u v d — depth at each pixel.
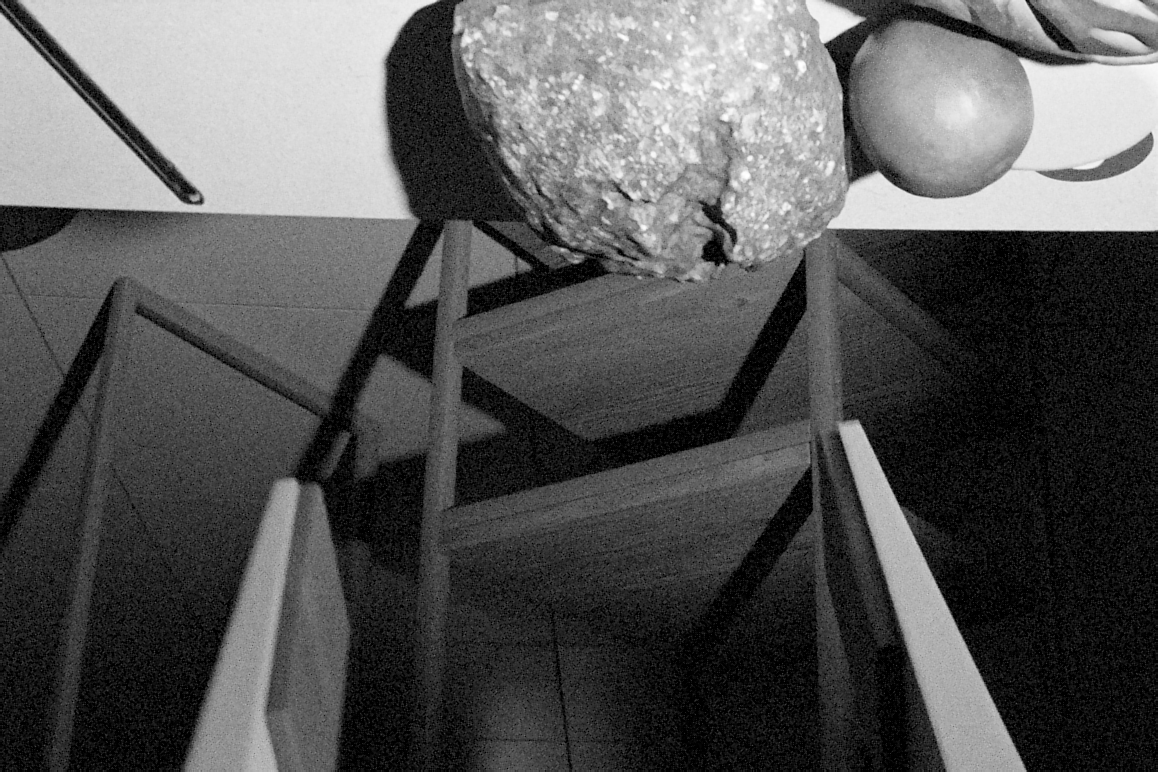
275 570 0.153
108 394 2.328
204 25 0.786
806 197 0.772
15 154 0.858
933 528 1.975
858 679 0.159
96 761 4.269
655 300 1.985
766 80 0.732
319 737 0.148
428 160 0.871
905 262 2.328
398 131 0.852
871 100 0.760
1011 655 3.720
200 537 3.139
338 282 2.456
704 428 2.231
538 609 3.427
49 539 3.150
